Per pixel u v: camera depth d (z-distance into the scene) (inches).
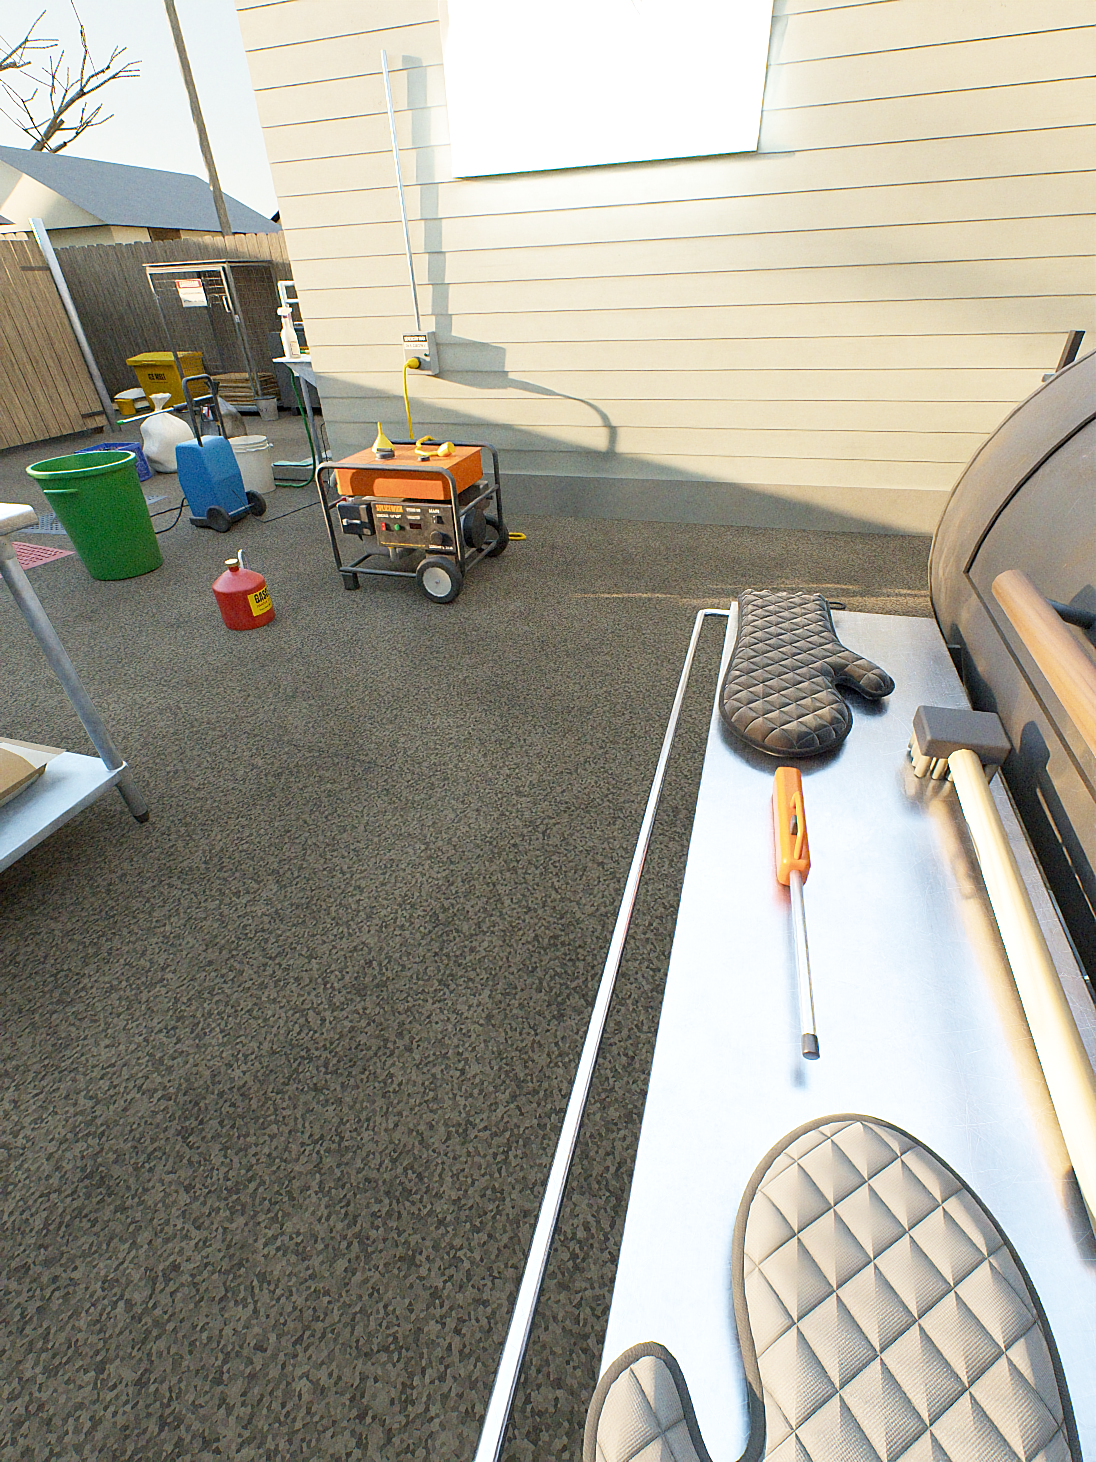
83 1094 49.08
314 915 62.29
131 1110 47.99
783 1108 14.93
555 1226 13.43
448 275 141.27
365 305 149.78
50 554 152.91
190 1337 37.43
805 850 19.95
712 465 147.00
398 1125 46.45
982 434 129.16
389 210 137.72
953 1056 15.76
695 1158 14.15
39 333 254.70
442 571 117.56
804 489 144.02
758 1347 11.05
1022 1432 9.90
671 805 73.28
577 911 61.53
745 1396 11.13
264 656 106.79
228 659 106.39
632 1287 12.39
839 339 127.43
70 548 156.85
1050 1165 13.79
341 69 126.75
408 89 125.47
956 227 113.76
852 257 119.94
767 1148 14.26
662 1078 15.58
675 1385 10.76
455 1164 44.26
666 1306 12.14
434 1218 41.75
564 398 148.21
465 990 55.10
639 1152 14.30
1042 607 20.31
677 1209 13.39
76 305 343.53
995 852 19.34
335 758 82.94
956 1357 10.61
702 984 17.60
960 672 34.23
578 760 80.73
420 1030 52.30
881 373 128.47
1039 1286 12.18
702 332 133.34
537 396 149.70
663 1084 15.47
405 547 120.50
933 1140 14.27
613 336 138.44
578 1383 35.28
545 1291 38.54
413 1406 34.79
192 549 152.88
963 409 127.78
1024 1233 12.85
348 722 89.68
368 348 155.10
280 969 57.48
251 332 323.89
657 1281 12.45
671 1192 13.64
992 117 105.30
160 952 59.43
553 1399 34.81
